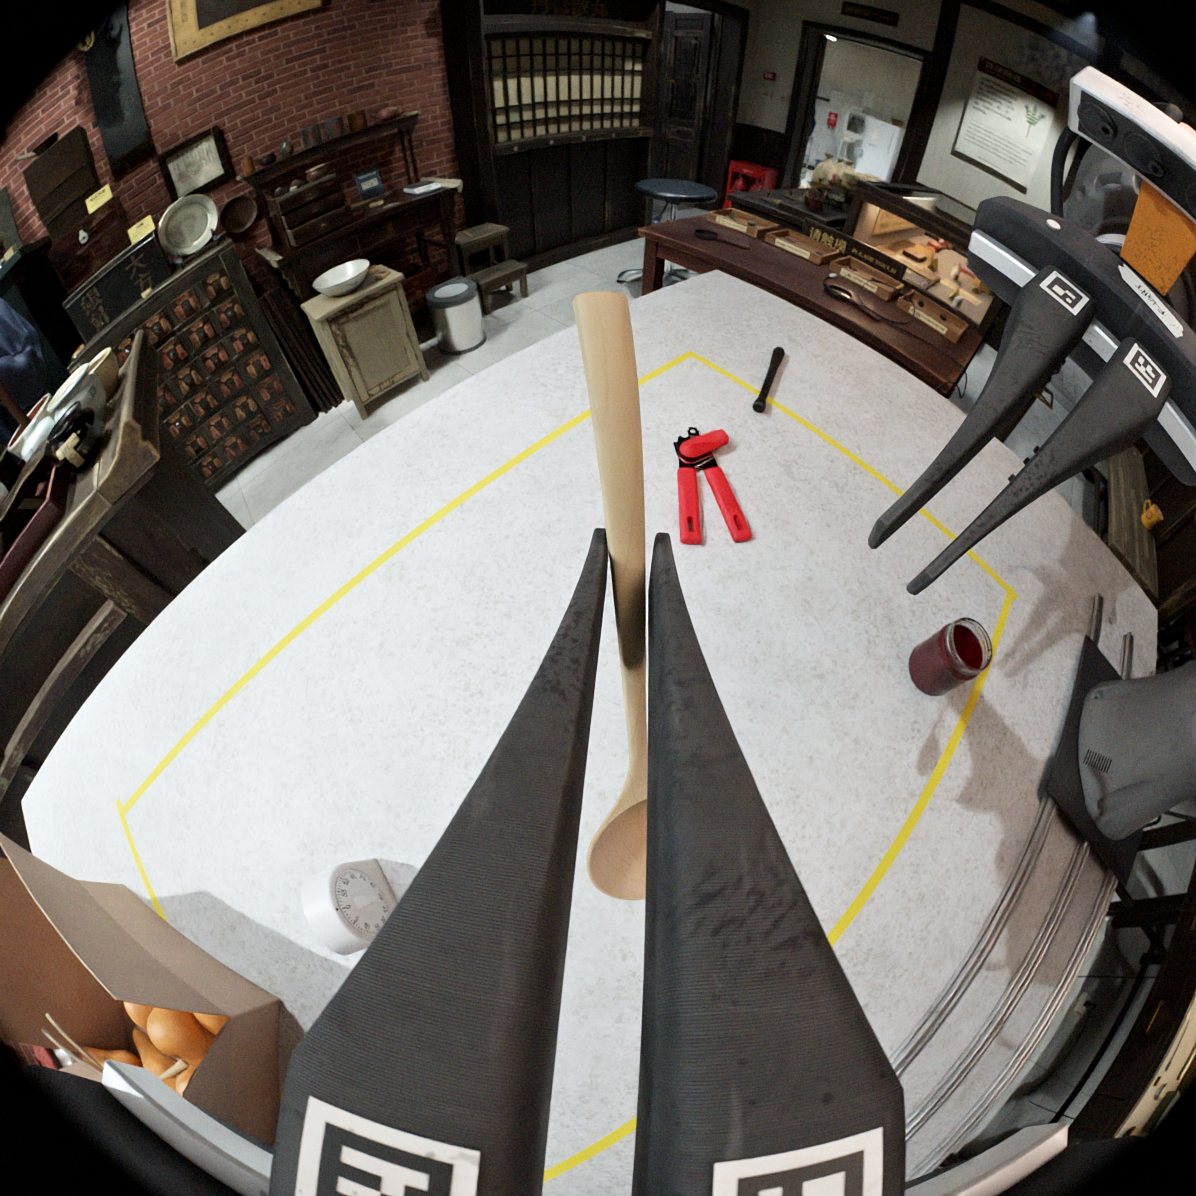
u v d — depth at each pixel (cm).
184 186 83.4
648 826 6.5
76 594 44.8
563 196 229.6
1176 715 24.2
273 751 40.8
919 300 99.2
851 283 103.0
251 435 162.0
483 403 66.2
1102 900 28.2
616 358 8.5
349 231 135.8
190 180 83.5
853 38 137.4
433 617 49.2
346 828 37.8
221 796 37.5
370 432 179.9
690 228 115.3
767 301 86.1
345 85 98.3
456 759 42.0
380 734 42.7
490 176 184.1
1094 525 153.0
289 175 118.9
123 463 41.7
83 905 17.2
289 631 47.7
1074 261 7.5
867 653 48.0
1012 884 32.6
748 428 64.6
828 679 46.6
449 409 65.7
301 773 40.0
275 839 36.2
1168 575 96.8
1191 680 23.5
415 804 39.6
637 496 9.6
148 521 52.6
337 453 174.2
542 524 55.3
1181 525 93.8
